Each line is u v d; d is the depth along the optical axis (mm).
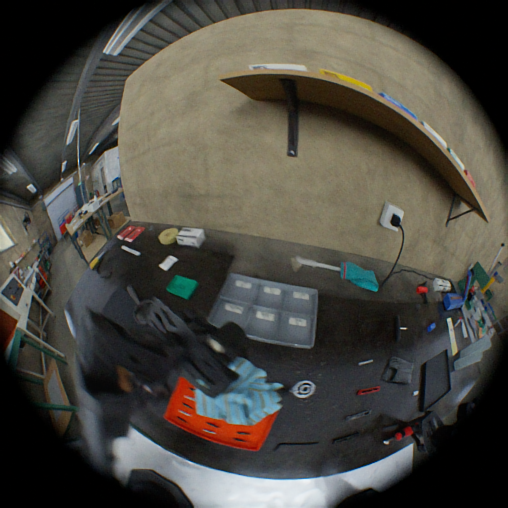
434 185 189
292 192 472
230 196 537
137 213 724
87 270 428
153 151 462
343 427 89
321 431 102
